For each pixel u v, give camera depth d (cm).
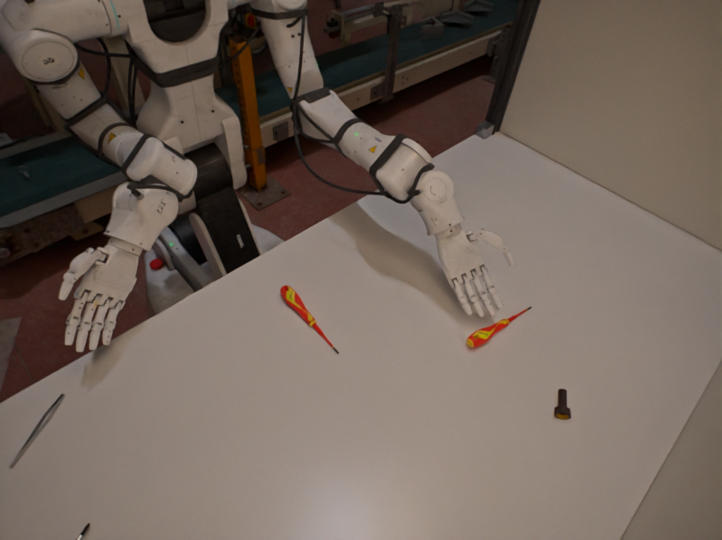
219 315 90.7
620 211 120.9
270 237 159.7
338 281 98.5
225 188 118.6
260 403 79.0
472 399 82.1
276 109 226.0
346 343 88.3
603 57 111.8
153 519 66.3
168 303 138.2
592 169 127.6
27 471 69.4
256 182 226.9
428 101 307.3
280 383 81.8
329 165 252.2
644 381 86.9
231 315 90.9
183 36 87.4
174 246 145.1
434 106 303.3
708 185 108.4
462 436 77.4
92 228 189.2
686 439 75.2
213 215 118.3
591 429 79.8
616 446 78.0
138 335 86.5
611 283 103.3
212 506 67.9
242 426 76.2
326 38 364.9
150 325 88.1
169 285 142.8
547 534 68.3
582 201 122.7
